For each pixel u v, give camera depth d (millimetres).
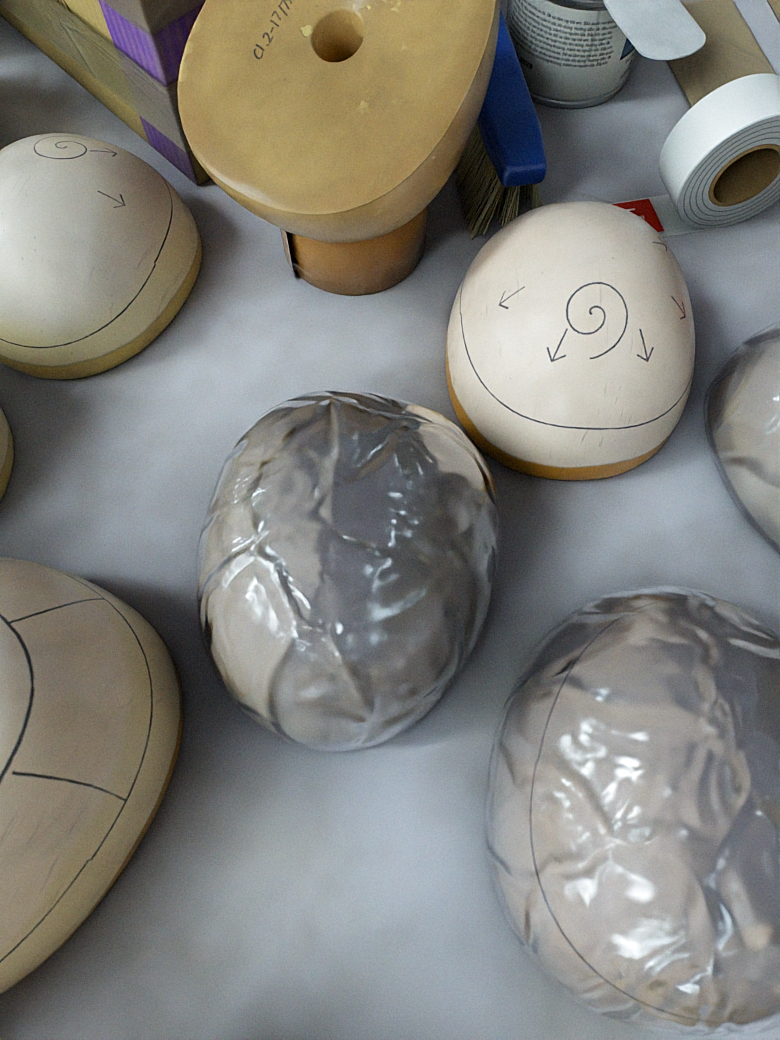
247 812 332
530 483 399
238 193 348
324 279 442
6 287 379
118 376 427
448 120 327
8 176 372
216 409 418
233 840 327
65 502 395
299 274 454
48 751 261
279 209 342
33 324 390
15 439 410
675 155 434
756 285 454
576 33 470
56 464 404
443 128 328
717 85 528
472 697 352
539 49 488
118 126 512
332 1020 300
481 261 390
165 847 326
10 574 300
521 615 369
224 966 307
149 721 304
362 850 325
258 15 350
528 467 390
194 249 446
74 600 305
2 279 377
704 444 408
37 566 323
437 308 447
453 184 489
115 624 312
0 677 258
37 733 259
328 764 340
